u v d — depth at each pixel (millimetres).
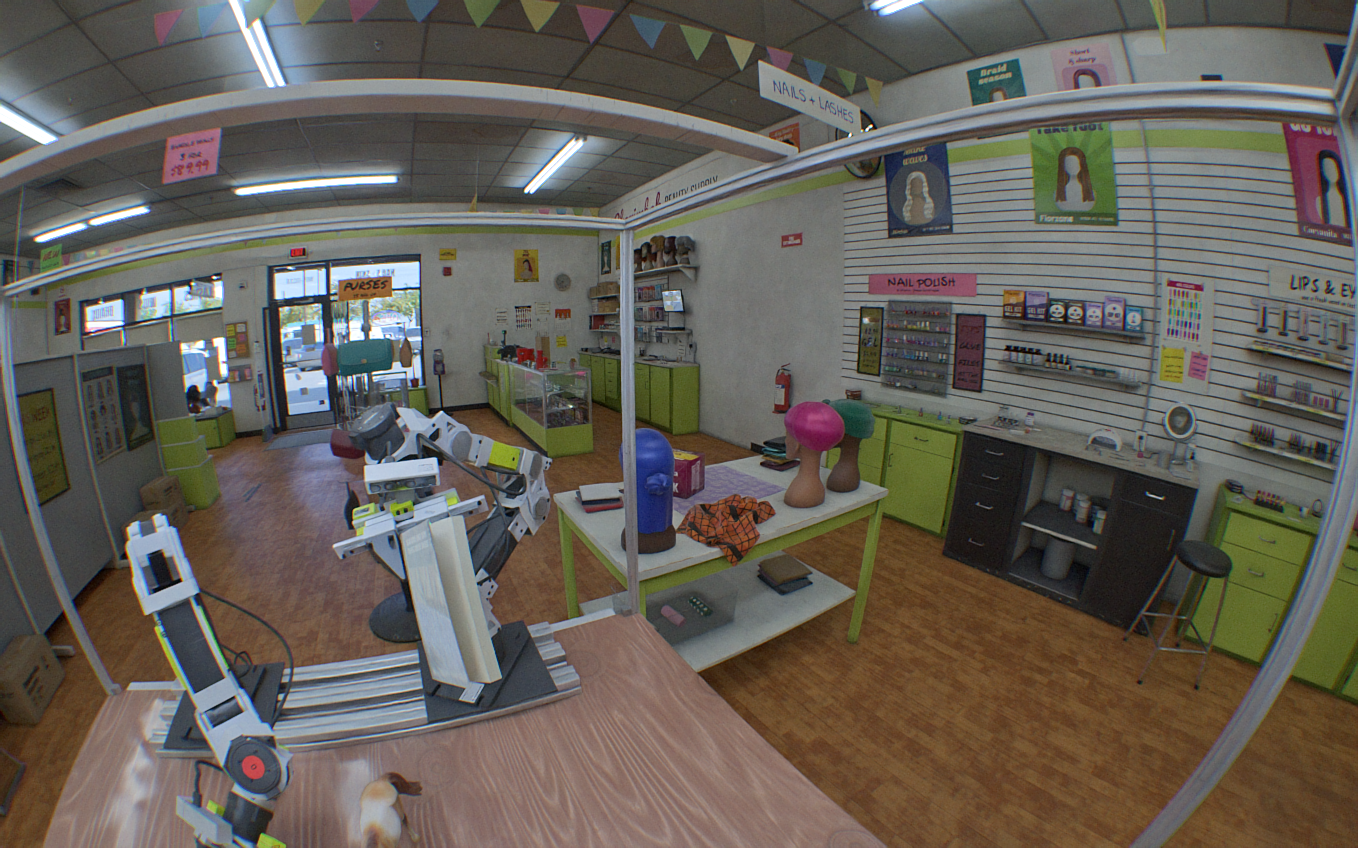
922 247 3169
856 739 1426
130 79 1185
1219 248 1290
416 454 610
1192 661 1202
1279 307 1003
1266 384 1148
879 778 1228
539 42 2641
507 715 681
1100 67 1572
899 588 2434
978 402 2961
